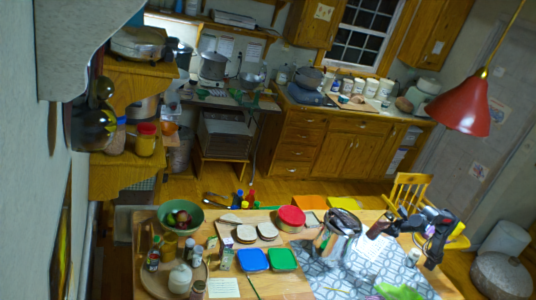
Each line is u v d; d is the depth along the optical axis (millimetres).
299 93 3455
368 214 2507
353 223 1848
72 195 866
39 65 374
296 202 2594
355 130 3821
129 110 1710
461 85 1654
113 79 1340
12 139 304
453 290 2079
